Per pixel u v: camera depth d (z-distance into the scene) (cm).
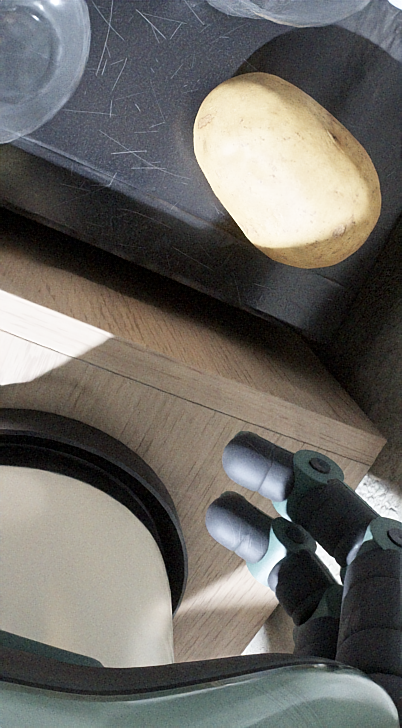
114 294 35.2
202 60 30.9
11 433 27.6
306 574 13.1
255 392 31.9
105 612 22.1
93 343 29.2
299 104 27.3
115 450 30.0
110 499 28.4
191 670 6.5
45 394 29.7
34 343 28.7
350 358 44.1
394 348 39.8
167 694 5.9
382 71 32.9
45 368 29.2
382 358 40.6
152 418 31.3
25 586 21.3
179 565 32.6
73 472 28.2
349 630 10.0
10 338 28.3
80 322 28.7
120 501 28.9
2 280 28.5
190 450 32.4
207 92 31.6
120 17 29.3
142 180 32.7
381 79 33.0
